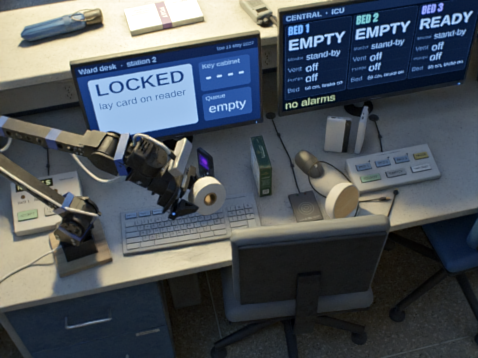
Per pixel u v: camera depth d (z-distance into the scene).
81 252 1.781
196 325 2.482
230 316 1.937
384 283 2.580
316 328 2.461
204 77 1.815
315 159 1.992
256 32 1.761
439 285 2.567
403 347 2.400
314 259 1.642
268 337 2.442
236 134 2.114
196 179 1.504
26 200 1.887
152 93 1.812
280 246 1.567
